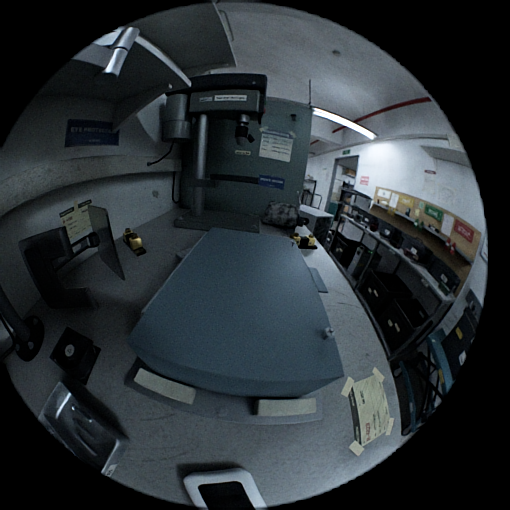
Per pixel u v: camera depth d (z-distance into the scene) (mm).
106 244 227
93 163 215
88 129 170
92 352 114
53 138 89
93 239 231
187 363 77
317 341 94
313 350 87
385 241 1084
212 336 97
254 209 750
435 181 455
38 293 135
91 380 85
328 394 107
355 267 1631
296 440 64
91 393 71
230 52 227
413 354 575
